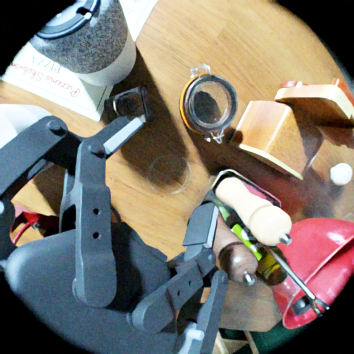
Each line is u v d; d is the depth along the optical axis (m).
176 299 0.076
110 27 0.134
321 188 0.396
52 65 0.222
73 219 0.083
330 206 0.425
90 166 0.075
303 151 0.251
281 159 0.241
